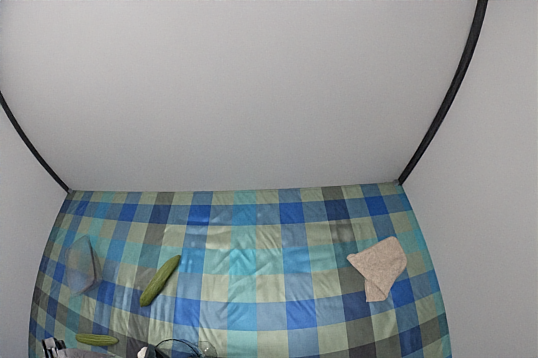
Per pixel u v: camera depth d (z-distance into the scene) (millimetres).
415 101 406
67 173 552
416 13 247
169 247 517
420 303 376
